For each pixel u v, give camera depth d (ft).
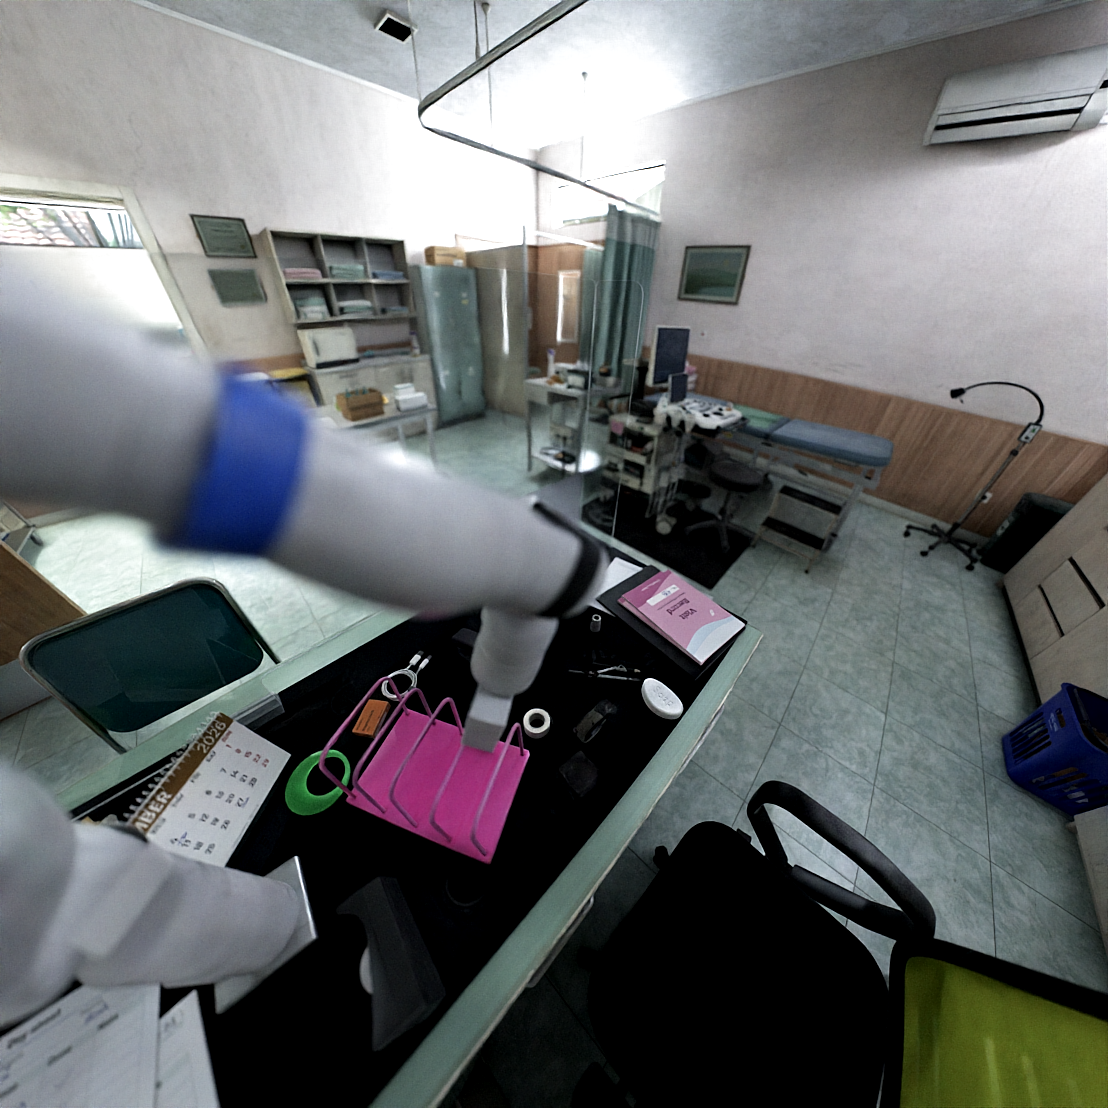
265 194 7.843
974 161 5.876
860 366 8.861
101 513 0.252
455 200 11.094
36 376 0.179
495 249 10.712
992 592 6.938
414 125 9.237
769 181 8.284
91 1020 0.946
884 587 6.952
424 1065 0.986
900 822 3.493
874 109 6.440
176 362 0.233
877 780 3.875
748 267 9.604
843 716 4.588
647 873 3.192
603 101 7.804
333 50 6.043
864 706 4.708
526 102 7.979
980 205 6.095
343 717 1.984
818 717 4.583
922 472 8.849
